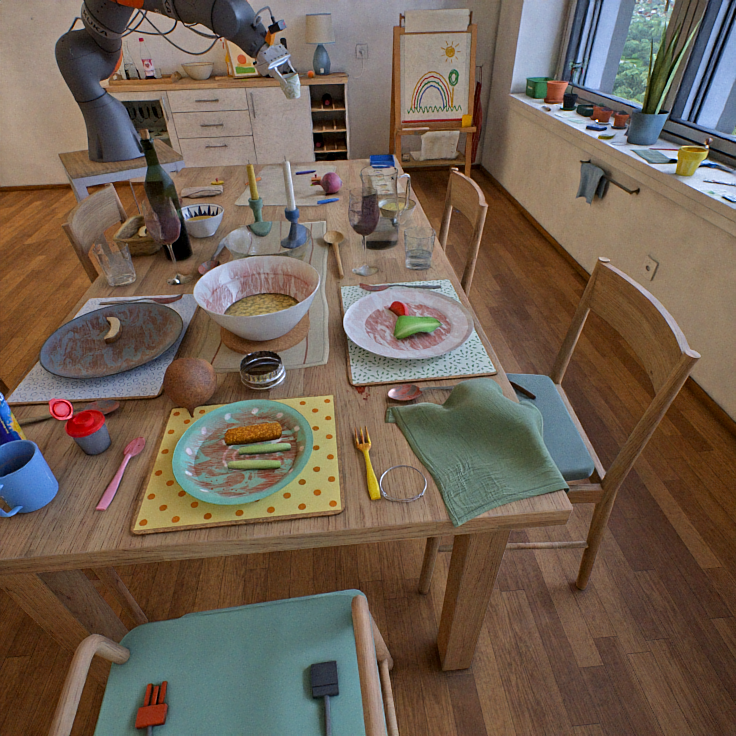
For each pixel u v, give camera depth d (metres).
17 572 0.624
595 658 1.174
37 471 0.640
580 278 2.718
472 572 0.862
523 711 1.091
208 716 0.624
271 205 1.604
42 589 0.773
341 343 0.963
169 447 0.743
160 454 0.732
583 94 3.184
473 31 3.378
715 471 1.618
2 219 3.658
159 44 3.656
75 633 0.875
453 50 3.422
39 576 0.753
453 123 3.620
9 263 3.034
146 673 0.665
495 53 3.862
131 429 0.782
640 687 1.123
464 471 0.698
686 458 1.665
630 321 1.055
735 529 1.444
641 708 1.090
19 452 0.666
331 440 0.748
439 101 3.553
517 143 3.547
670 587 1.309
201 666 0.671
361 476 0.696
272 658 0.677
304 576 1.355
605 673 1.148
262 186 1.766
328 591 1.320
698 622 1.235
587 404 1.892
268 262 1.037
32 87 3.756
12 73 3.689
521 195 3.541
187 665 0.672
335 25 3.677
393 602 1.292
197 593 1.323
